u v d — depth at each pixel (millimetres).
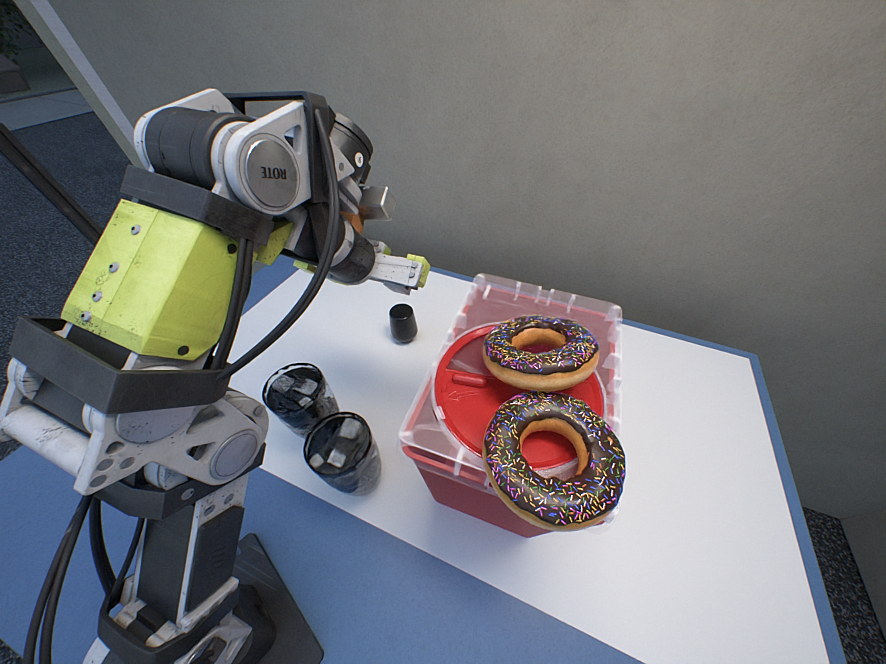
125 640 227
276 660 344
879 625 1002
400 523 439
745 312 748
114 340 164
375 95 693
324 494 461
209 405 215
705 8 451
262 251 219
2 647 930
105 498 201
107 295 169
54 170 3085
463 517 445
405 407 557
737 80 489
